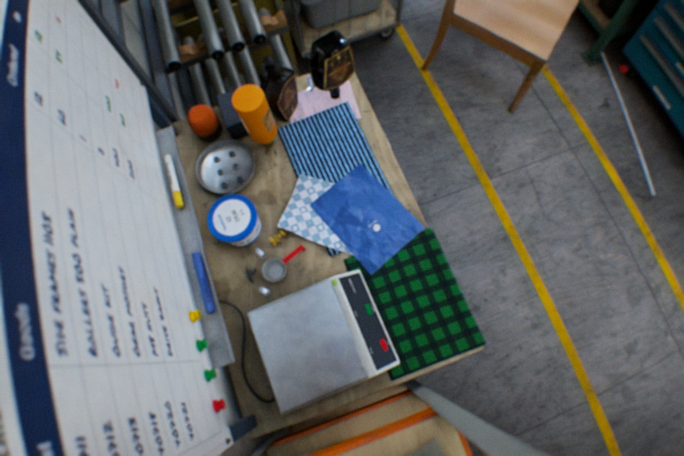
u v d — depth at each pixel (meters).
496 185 2.034
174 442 0.521
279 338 0.880
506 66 2.258
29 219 0.397
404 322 0.964
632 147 2.056
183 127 1.177
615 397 1.683
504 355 1.780
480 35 1.838
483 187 2.035
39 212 0.418
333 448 0.653
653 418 1.636
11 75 0.432
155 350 0.574
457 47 2.318
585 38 2.299
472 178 2.054
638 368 1.712
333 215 1.053
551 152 2.073
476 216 1.990
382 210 1.049
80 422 0.362
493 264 1.911
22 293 0.350
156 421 0.500
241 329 0.984
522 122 2.138
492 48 2.303
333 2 2.045
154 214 0.764
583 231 1.931
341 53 0.966
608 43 2.280
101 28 0.819
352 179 1.083
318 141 1.127
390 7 2.220
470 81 2.238
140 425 0.461
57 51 0.569
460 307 0.963
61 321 0.393
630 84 2.181
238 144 1.126
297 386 0.847
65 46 0.601
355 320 0.900
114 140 0.691
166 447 0.496
